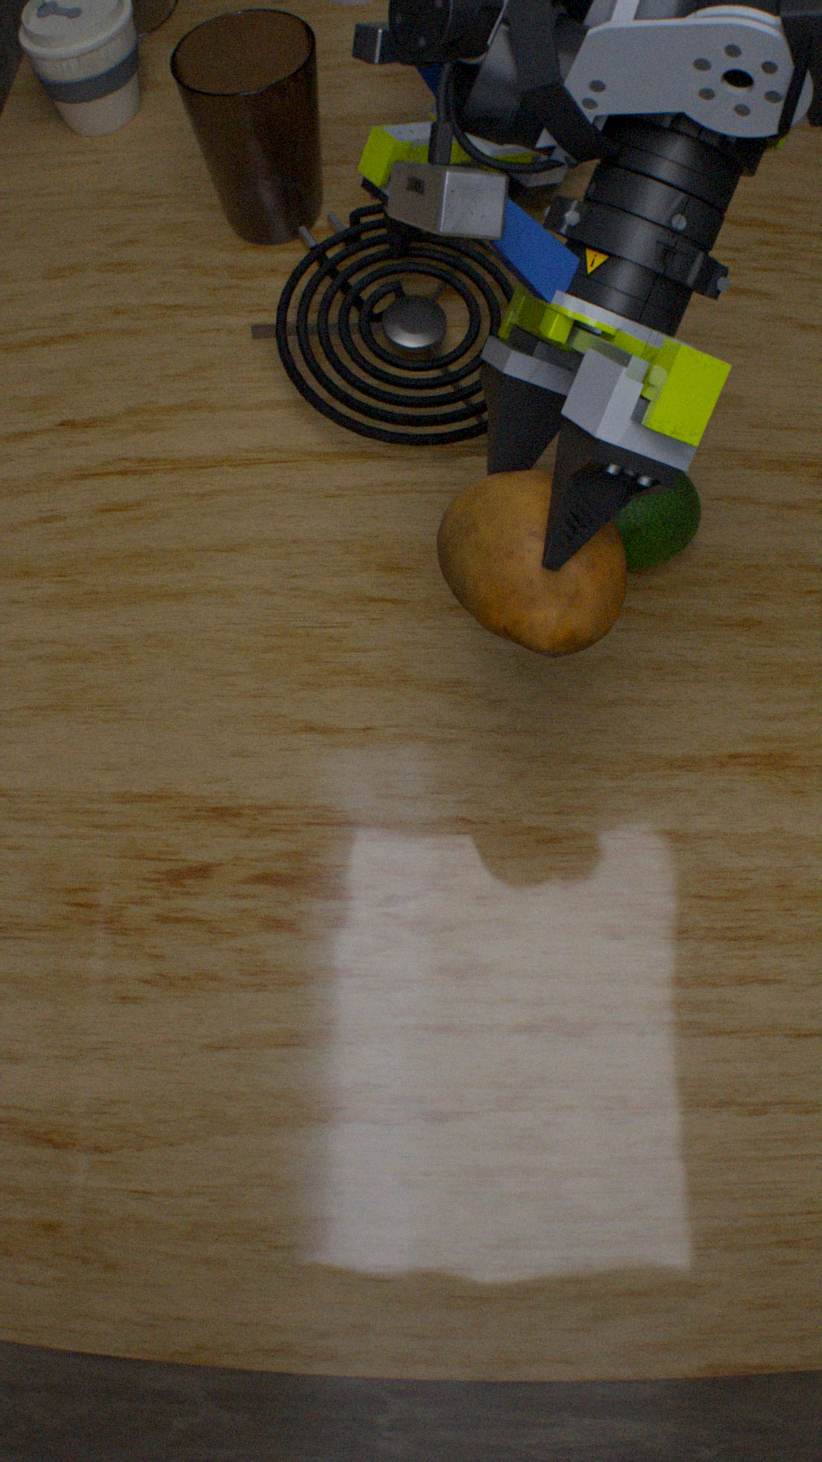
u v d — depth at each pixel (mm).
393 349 828
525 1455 405
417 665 745
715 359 424
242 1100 660
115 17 829
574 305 471
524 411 555
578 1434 445
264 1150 649
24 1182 647
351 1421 469
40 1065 670
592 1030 664
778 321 825
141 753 734
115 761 733
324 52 951
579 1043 662
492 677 740
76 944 694
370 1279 622
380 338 832
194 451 807
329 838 710
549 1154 642
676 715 726
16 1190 645
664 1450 406
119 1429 411
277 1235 633
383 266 856
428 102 920
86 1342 614
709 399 431
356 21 965
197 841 713
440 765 722
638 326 456
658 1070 655
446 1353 606
